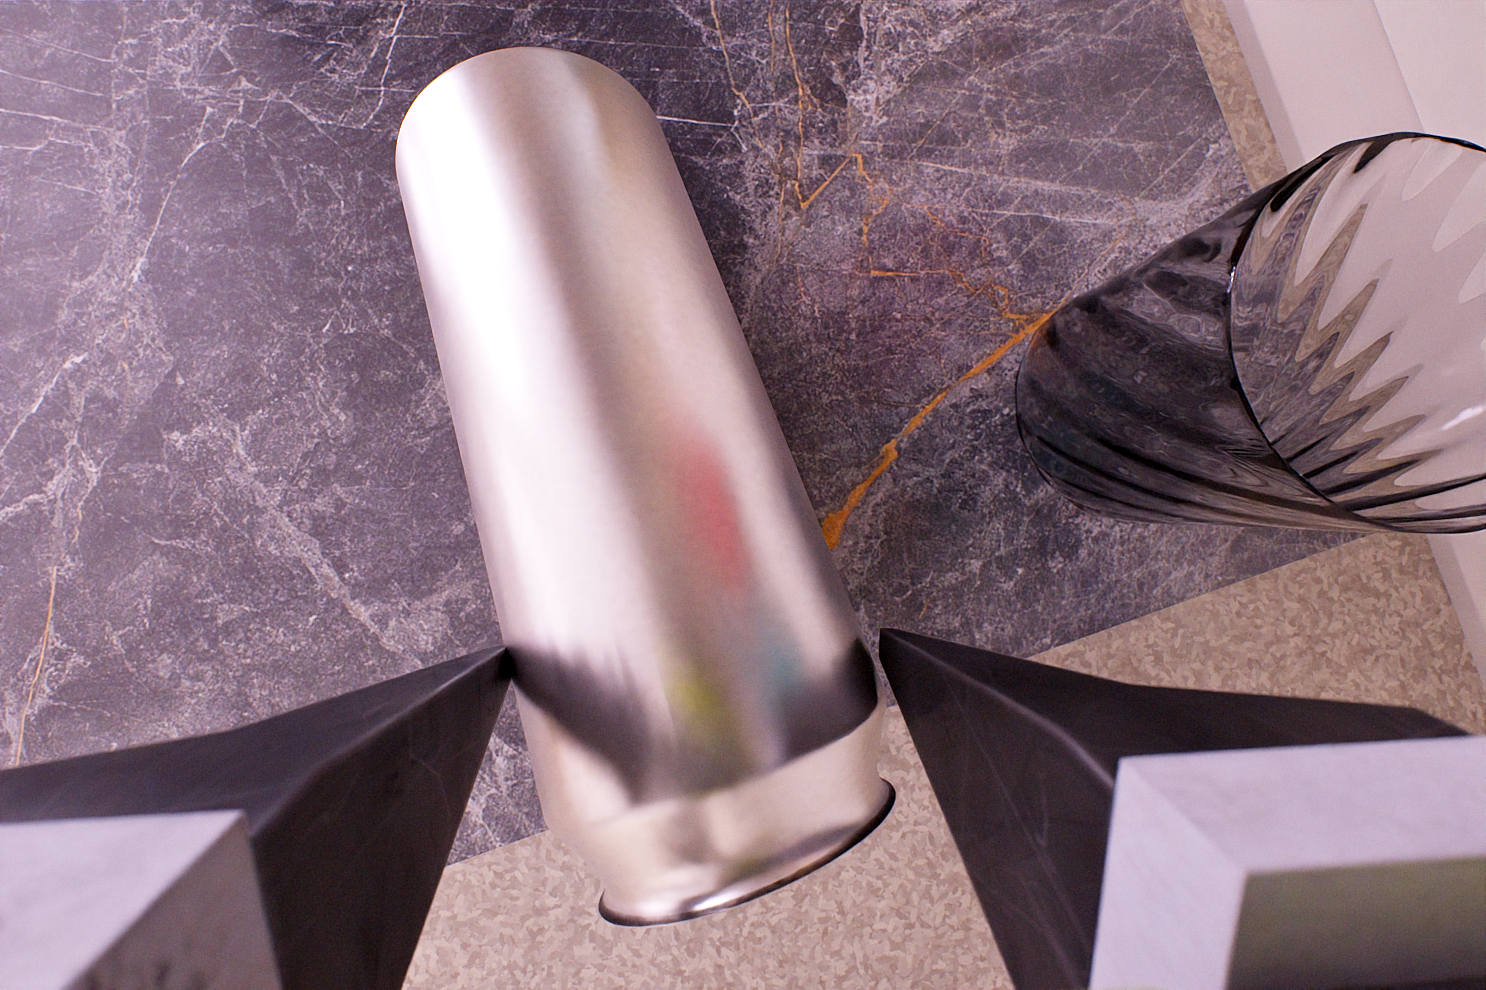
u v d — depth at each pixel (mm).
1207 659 194
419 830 70
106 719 177
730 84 195
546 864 181
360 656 181
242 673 179
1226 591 195
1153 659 193
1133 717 58
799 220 194
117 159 185
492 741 181
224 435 182
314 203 187
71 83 186
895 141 197
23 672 176
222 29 189
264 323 185
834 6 198
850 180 196
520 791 181
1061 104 200
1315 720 57
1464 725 196
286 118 188
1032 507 193
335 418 184
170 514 181
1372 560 198
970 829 75
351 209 188
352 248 187
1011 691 68
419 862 70
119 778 51
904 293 194
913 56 199
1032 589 191
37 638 177
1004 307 196
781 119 196
